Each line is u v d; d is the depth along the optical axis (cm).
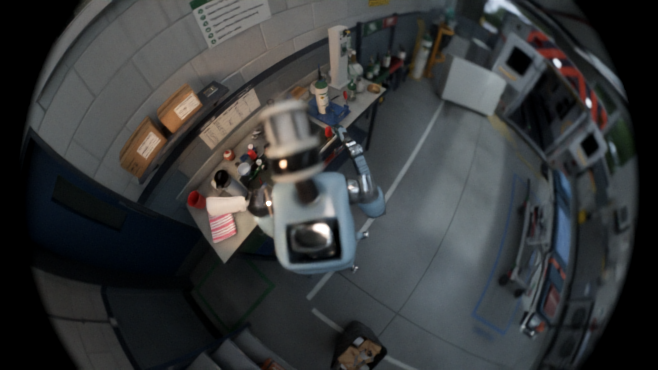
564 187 86.4
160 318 81.8
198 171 97.8
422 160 203.8
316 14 90.8
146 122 47.5
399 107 241.6
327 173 66.2
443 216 174.7
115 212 110.6
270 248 134.1
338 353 95.8
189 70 58.6
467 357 100.9
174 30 37.8
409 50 268.4
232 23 57.8
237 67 80.6
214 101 66.8
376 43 173.5
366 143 201.2
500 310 117.4
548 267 68.5
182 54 49.8
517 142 212.5
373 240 171.0
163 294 110.1
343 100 125.6
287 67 109.9
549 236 83.6
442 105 244.2
